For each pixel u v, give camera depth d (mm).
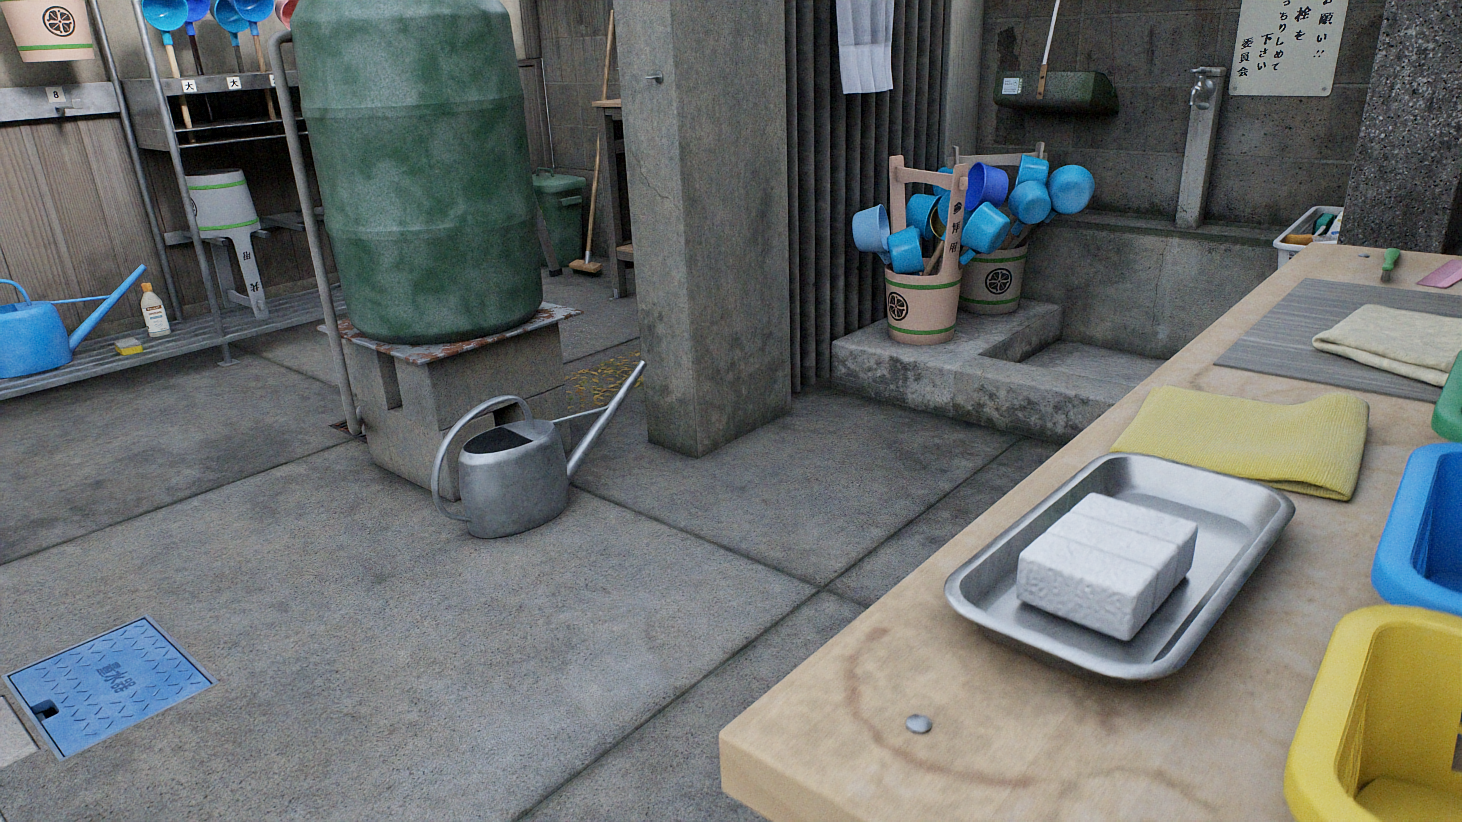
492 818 1356
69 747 1536
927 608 508
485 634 1776
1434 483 476
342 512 2265
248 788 1431
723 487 2305
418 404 2237
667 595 1873
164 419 2892
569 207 4487
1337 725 314
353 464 2523
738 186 2347
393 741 1514
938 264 2876
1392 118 1457
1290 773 298
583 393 2950
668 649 1710
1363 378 783
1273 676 445
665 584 1911
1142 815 371
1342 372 798
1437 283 1036
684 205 2217
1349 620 367
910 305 2739
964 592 491
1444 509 507
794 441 2542
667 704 1572
